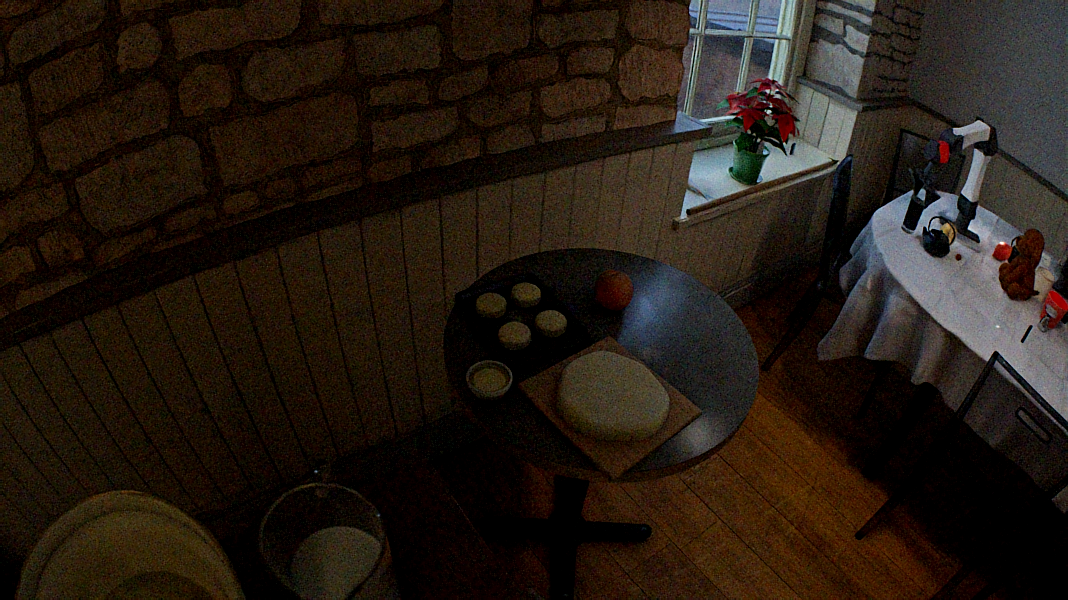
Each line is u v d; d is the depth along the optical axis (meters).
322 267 1.118
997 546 1.306
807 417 1.889
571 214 1.474
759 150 1.932
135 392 0.960
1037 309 1.268
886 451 1.554
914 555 1.361
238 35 0.791
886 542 1.422
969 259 1.477
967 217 1.555
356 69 0.980
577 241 1.544
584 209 1.489
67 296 0.775
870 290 1.488
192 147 0.855
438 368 1.500
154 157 0.811
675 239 1.823
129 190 0.806
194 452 1.144
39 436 0.817
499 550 1.453
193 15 0.721
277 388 1.212
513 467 1.693
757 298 2.470
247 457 1.256
